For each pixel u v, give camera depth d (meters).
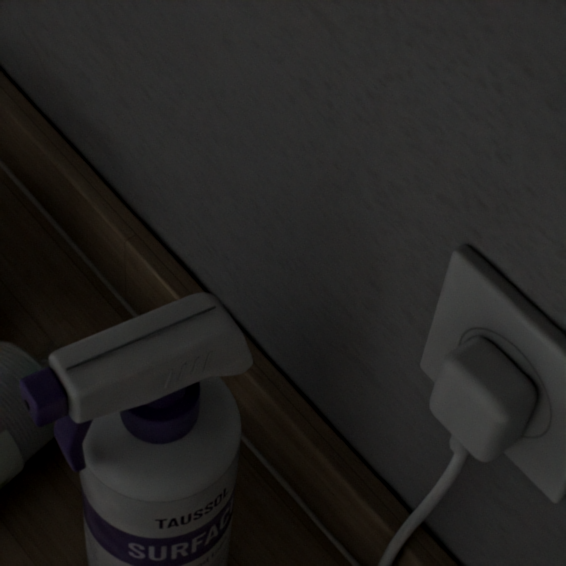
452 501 0.653
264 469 0.762
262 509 0.748
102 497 0.601
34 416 0.530
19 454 0.713
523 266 0.512
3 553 0.721
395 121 0.532
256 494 0.753
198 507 0.602
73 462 0.573
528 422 0.545
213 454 0.591
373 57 0.523
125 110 0.730
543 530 0.598
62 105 0.797
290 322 0.697
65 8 0.726
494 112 0.481
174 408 0.574
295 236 0.646
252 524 0.742
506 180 0.494
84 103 0.770
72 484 0.747
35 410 0.525
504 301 0.518
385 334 0.624
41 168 0.821
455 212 0.530
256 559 0.731
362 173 0.571
